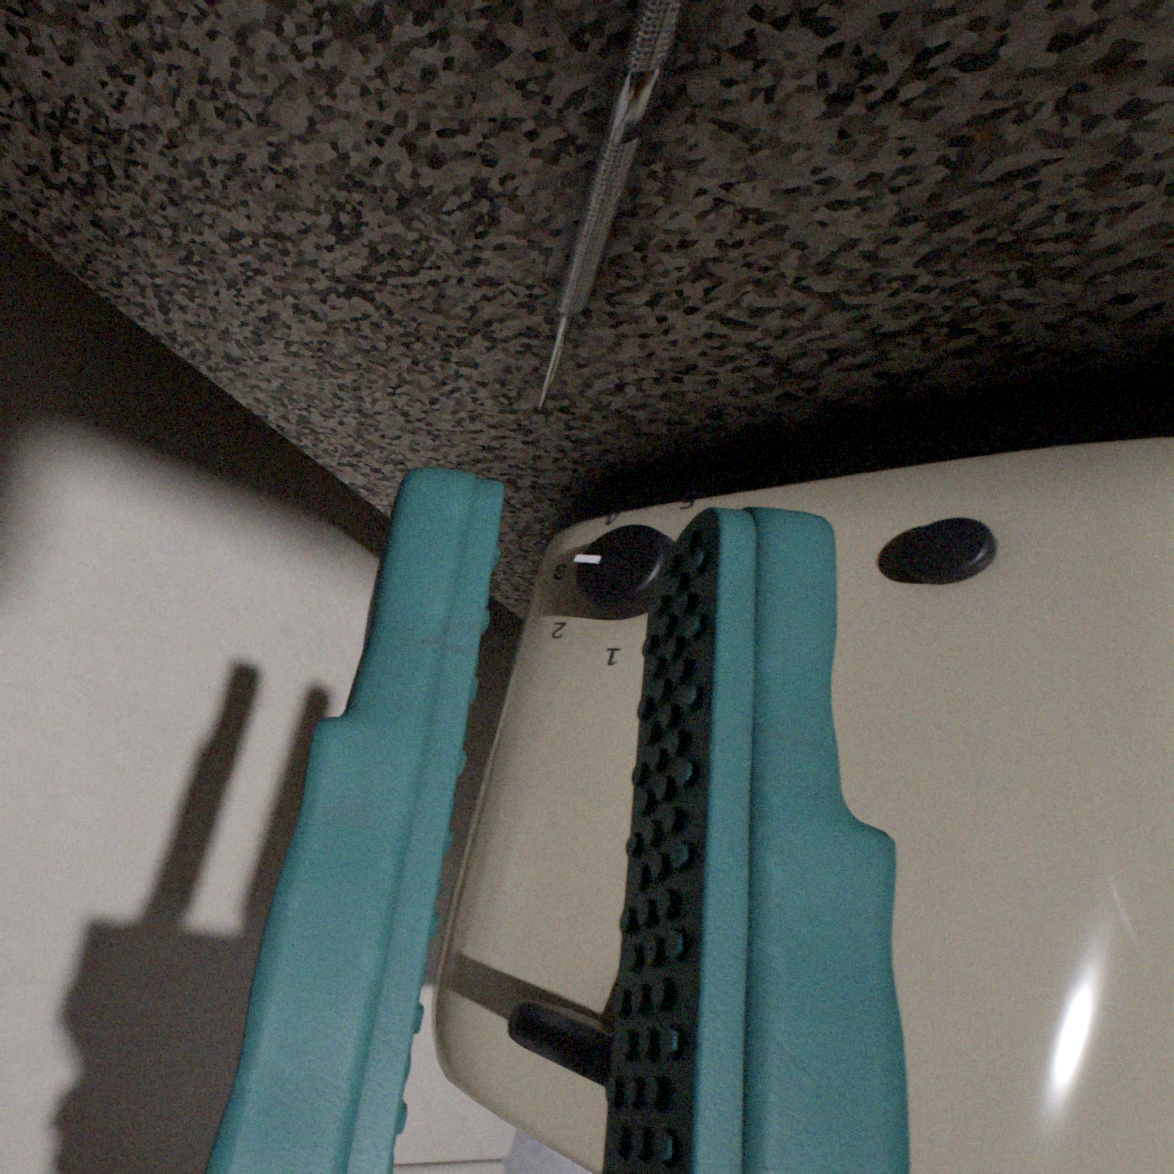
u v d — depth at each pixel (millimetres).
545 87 128
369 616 88
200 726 319
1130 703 133
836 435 185
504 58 126
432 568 82
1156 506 136
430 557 82
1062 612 141
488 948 216
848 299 149
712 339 169
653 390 190
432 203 157
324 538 344
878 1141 57
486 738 437
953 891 142
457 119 138
